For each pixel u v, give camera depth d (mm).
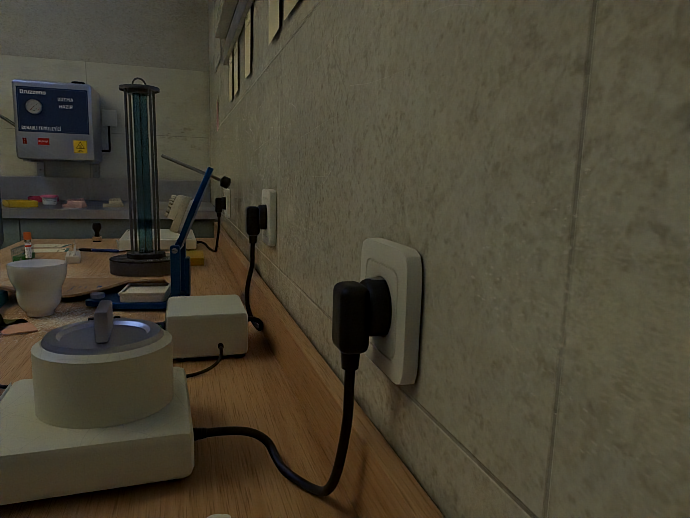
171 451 390
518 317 220
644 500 161
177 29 2402
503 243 230
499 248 233
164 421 406
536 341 209
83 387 386
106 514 365
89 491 377
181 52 2422
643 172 159
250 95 1040
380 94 367
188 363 660
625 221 166
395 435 353
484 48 241
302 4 591
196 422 504
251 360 677
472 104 252
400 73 333
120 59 2354
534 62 207
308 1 563
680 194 148
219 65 1819
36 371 396
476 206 250
